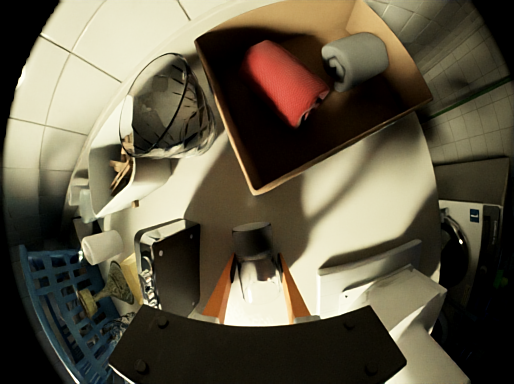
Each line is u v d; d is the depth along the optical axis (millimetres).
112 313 196
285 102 124
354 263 160
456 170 454
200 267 185
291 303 92
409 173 157
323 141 166
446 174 531
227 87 175
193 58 174
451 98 384
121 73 129
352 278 153
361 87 159
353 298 148
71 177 159
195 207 184
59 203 166
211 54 140
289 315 94
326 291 156
